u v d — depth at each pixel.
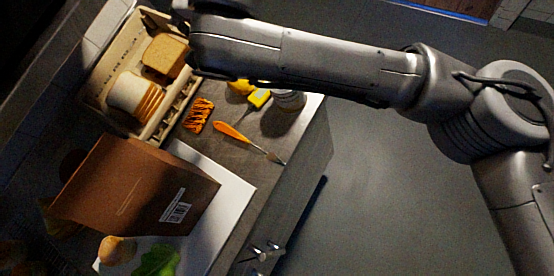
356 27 1.718
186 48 0.759
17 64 0.354
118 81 0.764
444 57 0.321
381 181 1.420
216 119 0.724
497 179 0.308
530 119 0.291
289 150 0.648
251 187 0.633
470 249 1.242
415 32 1.610
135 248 0.654
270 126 0.679
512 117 0.289
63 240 0.699
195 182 0.555
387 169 1.430
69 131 0.844
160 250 0.635
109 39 0.832
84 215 0.412
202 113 0.721
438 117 0.331
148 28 0.854
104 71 0.794
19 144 0.758
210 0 0.265
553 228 0.273
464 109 0.320
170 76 0.760
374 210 1.389
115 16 0.832
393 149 1.451
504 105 0.292
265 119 0.688
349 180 1.462
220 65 0.284
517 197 0.291
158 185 0.461
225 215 0.629
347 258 1.357
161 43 0.784
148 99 0.738
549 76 1.365
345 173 1.478
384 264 1.309
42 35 0.359
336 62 0.301
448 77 0.310
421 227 1.315
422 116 0.330
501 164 0.307
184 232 0.608
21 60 0.354
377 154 1.464
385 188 1.406
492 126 0.300
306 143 0.793
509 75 0.308
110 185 0.420
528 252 0.284
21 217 0.794
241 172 0.663
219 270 0.608
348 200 1.434
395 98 0.320
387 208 1.376
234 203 0.632
